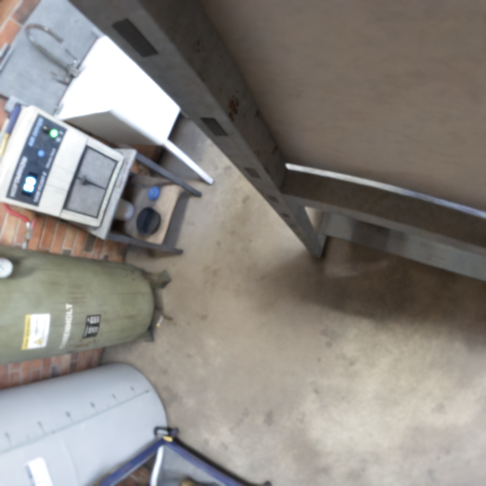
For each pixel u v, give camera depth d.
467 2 0.057
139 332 1.297
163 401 1.435
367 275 1.116
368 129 0.186
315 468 1.010
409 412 0.902
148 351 1.540
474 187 0.186
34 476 0.586
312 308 1.195
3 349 0.606
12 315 0.633
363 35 0.101
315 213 1.268
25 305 0.685
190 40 0.115
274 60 0.146
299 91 0.172
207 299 1.430
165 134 1.049
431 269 0.993
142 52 0.115
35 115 0.607
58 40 0.698
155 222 1.388
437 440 0.807
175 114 1.060
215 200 1.518
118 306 1.111
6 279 0.647
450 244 0.262
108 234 1.005
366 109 0.162
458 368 0.851
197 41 0.120
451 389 0.843
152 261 1.638
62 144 0.731
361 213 0.292
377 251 1.114
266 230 1.359
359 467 0.926
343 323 1.123
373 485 0.869
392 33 0.092
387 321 1.040
